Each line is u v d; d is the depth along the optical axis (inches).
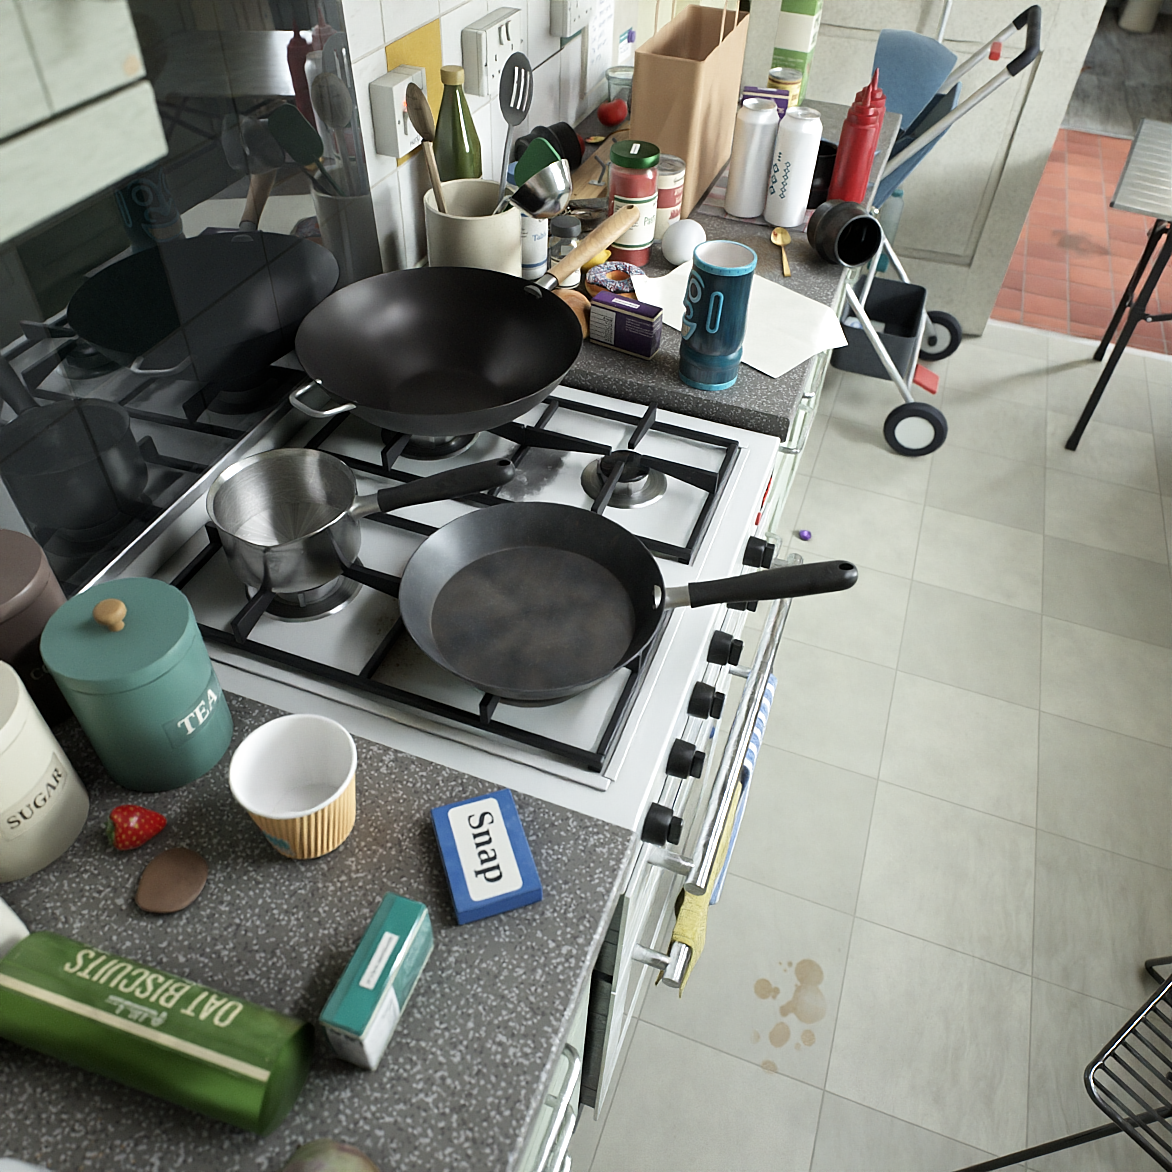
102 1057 22.11
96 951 23.82
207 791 29.61
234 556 34.22
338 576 37.45
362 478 42.23
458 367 45.91
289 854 27.83
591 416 46.61
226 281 39.47
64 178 16.33
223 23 35.27
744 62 107.98
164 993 22.75
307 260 44.50
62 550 34.87
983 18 99.07
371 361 44.43
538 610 34.56
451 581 35.44
